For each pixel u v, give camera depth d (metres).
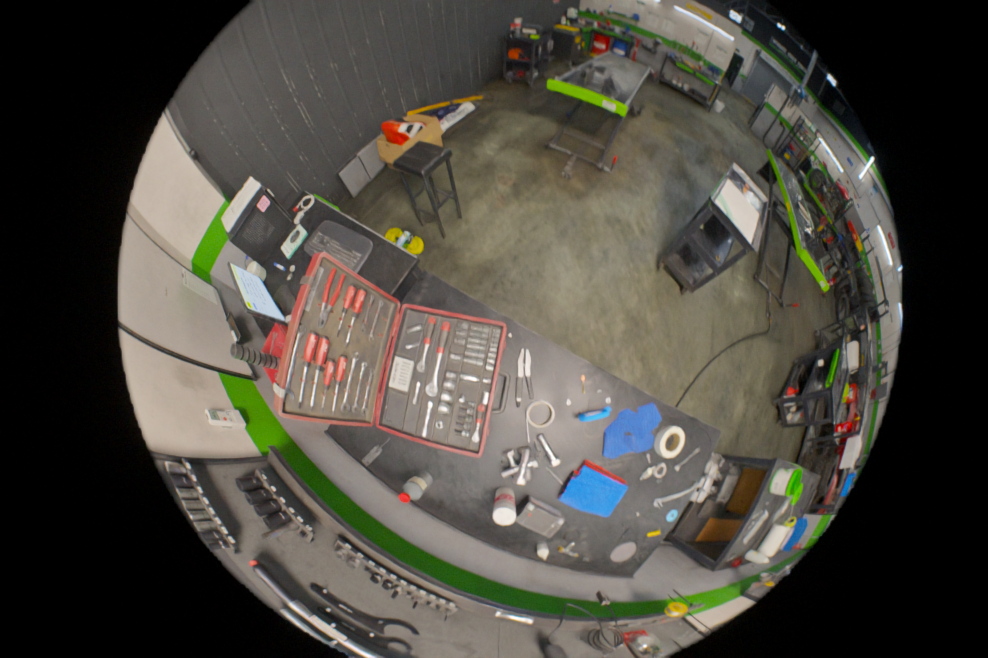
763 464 0.755
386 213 2.155
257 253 1.068
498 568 0.543
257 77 0.558
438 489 0.740
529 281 1.934
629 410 0.846
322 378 0.612
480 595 0.359
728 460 1.111
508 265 1.977
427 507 0.708
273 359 0.649
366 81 1.511
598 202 2.216
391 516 0.594
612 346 1.772
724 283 1.968
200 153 0.472
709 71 2.790
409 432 0.799
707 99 3.243
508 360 0.915
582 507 0.683
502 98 2.885
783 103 2.011
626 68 2.063
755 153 3.122
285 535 0.198
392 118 2.112
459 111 2.581
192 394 0.249
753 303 1.900
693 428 0.805
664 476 0.740
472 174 2.309
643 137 2.679
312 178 1.691
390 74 1.670
